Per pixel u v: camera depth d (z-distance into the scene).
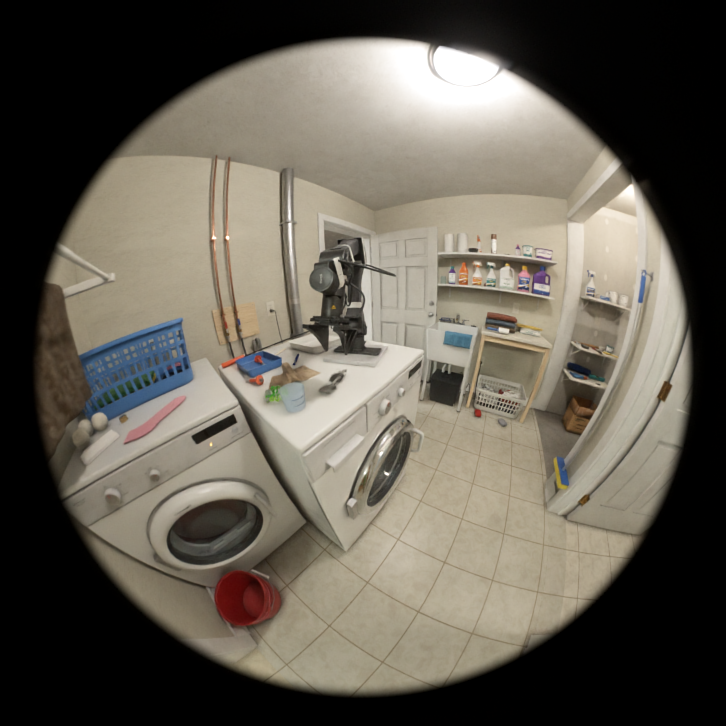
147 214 0.426
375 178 1.237
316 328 0.471
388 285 2.282
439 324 2.057
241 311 1.165
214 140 0.403
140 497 0.217
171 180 0.432
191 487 0.355
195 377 0.627
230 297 1.081
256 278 1.200
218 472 0.440
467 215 1.452
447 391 1.911
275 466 0.628
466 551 0.635
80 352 0.265
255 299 1.245
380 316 2.525
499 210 1.223
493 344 1.840
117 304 0.465
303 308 1.641
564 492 0.590
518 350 1.668
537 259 1.081
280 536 0.706
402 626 0.330
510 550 0.550
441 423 1.699
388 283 2.270
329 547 0.744
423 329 2.243
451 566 0.578
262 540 0.603
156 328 0.412
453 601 0.400
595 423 0.511
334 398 0.479
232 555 0.430
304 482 0.417
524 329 1.471
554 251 1.051
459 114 0.376
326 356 0.733
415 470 1.238
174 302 0.771
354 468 0.526
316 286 0.363
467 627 0.254
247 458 0.529
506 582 0.396
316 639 0.267
